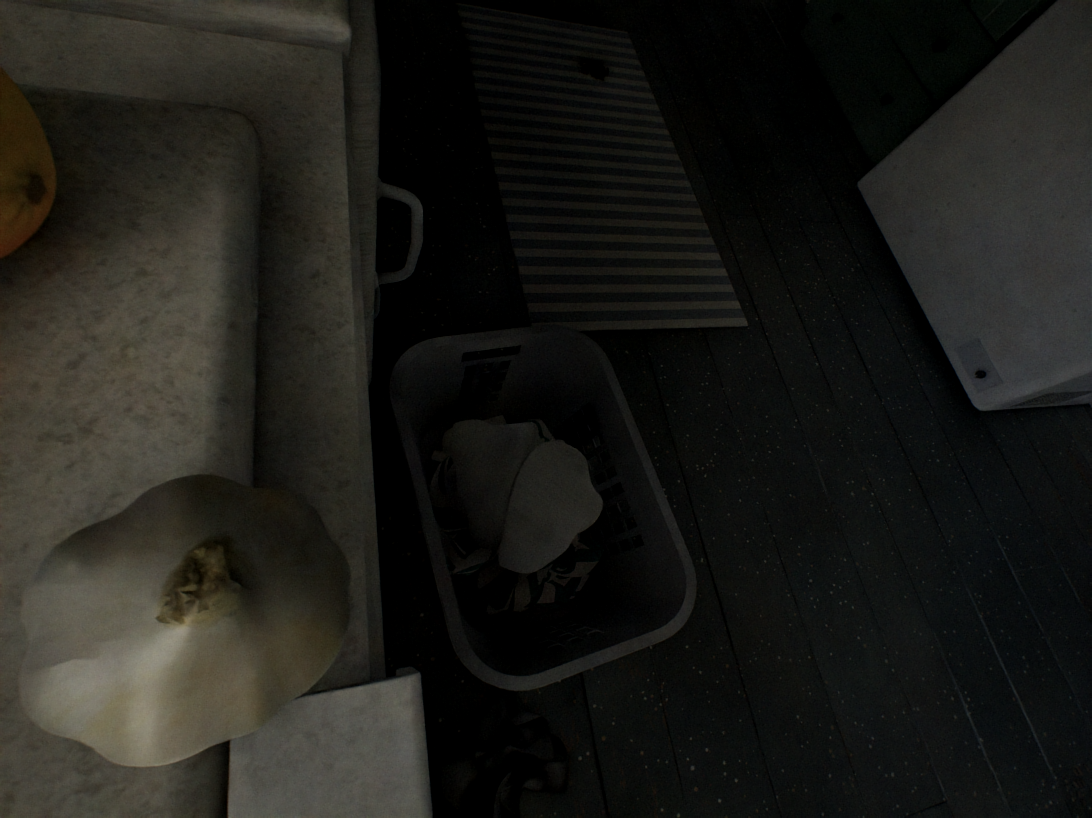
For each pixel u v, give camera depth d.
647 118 1.769
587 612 1.009
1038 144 1.384
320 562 0.100
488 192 1.449
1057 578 1.425
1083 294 1.313
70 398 0.118
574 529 0.868
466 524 0.941
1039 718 1.231
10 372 0.116
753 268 1.613
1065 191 1.337
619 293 1.415
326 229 0.182
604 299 1.392
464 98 1.580
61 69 0.180
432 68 1.597
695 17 2.148
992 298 1.498
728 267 1.584
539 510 0.859
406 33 1.630
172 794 0.095
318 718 0.103
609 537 1.025
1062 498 1.559
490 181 1.468
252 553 0.086
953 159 1.578
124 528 0.087
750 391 1.407
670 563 0.885
